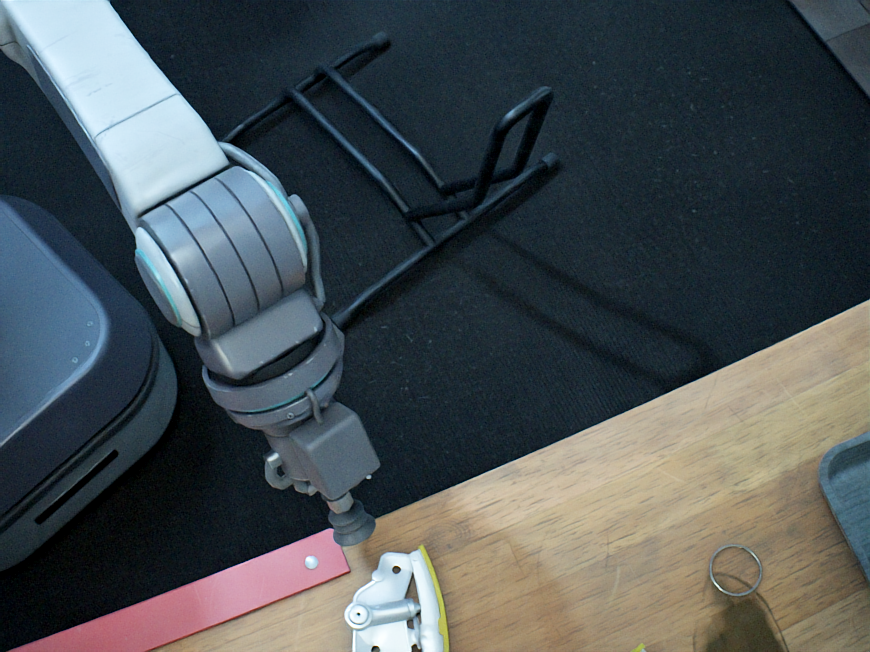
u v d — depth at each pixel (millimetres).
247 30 2042
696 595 644
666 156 1819
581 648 632
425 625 639
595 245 1735
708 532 666
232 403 543
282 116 1923
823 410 704
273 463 572
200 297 508
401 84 1944
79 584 1485
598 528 673
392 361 1648
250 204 523
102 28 598
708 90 1889
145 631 653
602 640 634
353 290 1721
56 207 1849
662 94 1891
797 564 649
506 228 1764
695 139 1834
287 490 1546
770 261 1694
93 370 1394
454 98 1918
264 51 2010
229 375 535
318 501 1534
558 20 2002
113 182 561
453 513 686
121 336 1436
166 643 648
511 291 1700
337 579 667
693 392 719
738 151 1814
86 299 1447
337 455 547
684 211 1757
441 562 669
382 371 1640
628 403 1582
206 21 2062
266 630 652
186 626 653
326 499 595
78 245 1587
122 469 1508
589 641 634
